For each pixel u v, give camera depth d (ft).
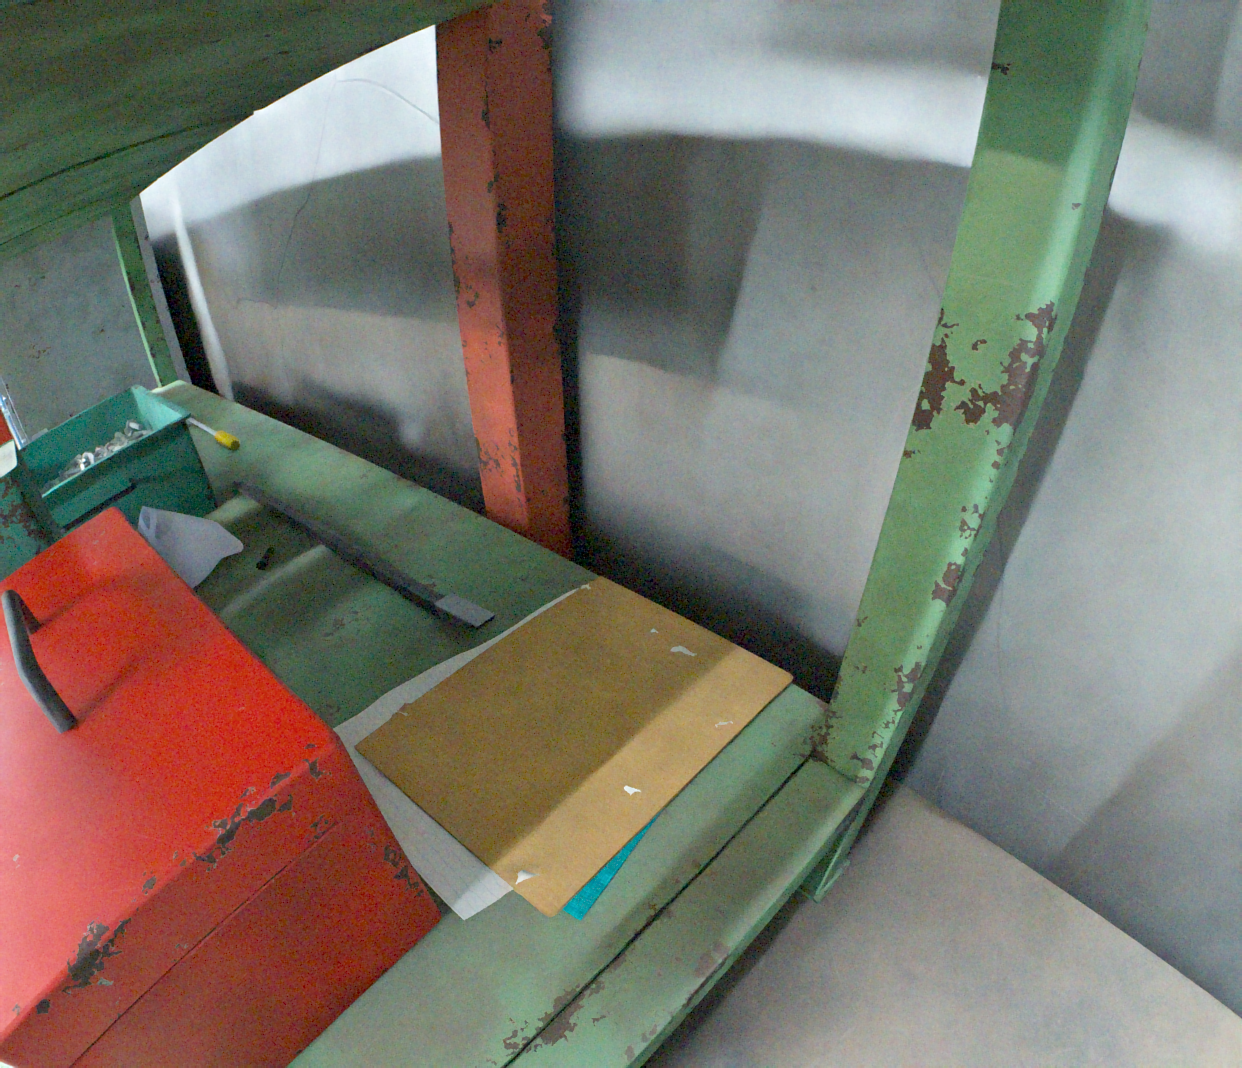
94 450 2.382
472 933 1.223
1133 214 0.759
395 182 1.774
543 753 1.479
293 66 0.711
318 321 2.748
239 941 0.794
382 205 1.900
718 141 1.138
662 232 1.421
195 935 0.718
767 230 1.260
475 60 0.977
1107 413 1.078
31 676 0.700
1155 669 1.356
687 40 0.942
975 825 2.116
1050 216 0.548
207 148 2.198
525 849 1.323
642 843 1.370
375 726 1.531
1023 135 0.486
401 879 1.053
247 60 0.569
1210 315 0.796
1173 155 0.618
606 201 1.433
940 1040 1.701
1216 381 0.873
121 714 0.798
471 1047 1.088
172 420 2.052
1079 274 0.635
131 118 0.616
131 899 0.621
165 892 0.649
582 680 1.629
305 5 0.408
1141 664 1.376
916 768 2.150
